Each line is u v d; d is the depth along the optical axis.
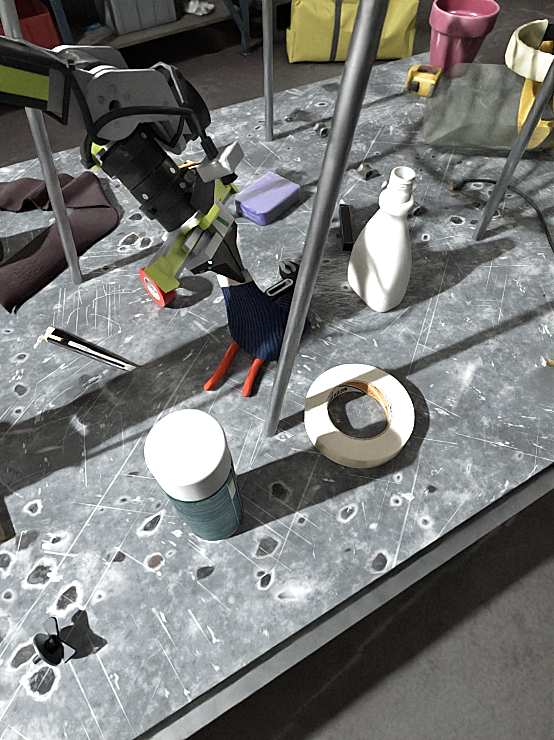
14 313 0.636
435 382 0.575
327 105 0.963
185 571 0.450
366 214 0.761
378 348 0.605
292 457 0.518
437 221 0.752
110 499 0.490
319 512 0.483
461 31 0.934
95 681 0.399
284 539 0.467
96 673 0.403
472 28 0.928
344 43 2.706
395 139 0.890
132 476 0.504
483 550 1.214
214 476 0.324
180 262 0.466
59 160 0.846
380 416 0.548
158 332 0.618
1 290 0.627
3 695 0.394
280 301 0.627
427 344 0.609
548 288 0.667
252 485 0.499
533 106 0.552
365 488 0.498
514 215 0.761
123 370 0.581
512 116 0.941
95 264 0.692
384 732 1.000
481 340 0.613
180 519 0.478
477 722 1.010
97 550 0.461
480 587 1.163
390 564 0.454
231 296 0.590
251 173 0.825
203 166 0.424
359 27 0.236
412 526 0.475
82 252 0.707
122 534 0.469
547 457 0.519
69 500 0.489
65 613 0.429
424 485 0.500
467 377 0.579
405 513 0.483
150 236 0.728
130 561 0.455
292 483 0.501
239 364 0.589
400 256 0.557
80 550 0.460
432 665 1.069
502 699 1.034
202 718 0.409
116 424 0.540
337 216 0.758
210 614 0.429
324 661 1.073
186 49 2.925
